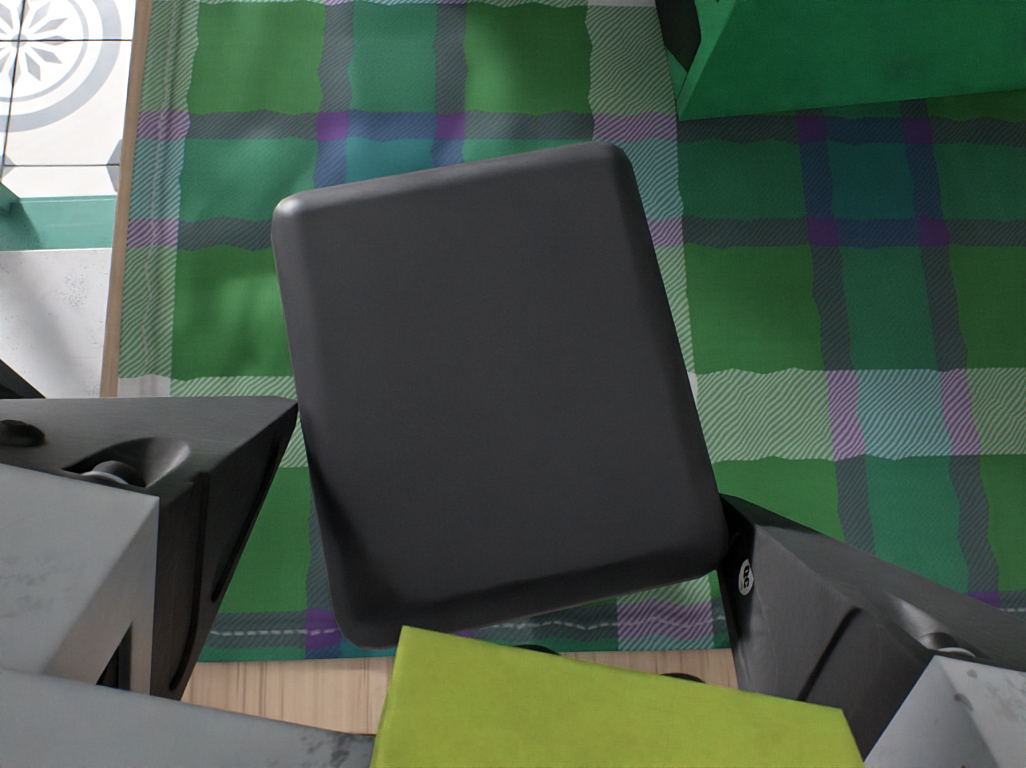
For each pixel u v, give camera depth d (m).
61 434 0.086
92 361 0.789
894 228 0.225
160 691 0.085
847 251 0.222
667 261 0.219
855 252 0.222
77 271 0.807
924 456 0.211
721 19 0.188
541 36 0.232
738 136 0.228
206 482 0.087
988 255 0.224
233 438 0.101
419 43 0.229
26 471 0.069
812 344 0.216
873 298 0.220
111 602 0.064
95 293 0.803
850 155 0.229
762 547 0.119
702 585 0.202
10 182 1.159
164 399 0.113
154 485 0.077
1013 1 0.192
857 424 0.212
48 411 0.093
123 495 0.069
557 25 0.233
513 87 0.228
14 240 0.914
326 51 0.227
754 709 0.050
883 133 0.231
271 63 0.226
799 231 0.223
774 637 0.109
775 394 0.213
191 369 0.206
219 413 0.113
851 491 0.208
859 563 0.114
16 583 0.059
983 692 0.074
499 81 0.228
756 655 0.115
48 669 0.054
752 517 0.128
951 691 0.074
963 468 0.211
